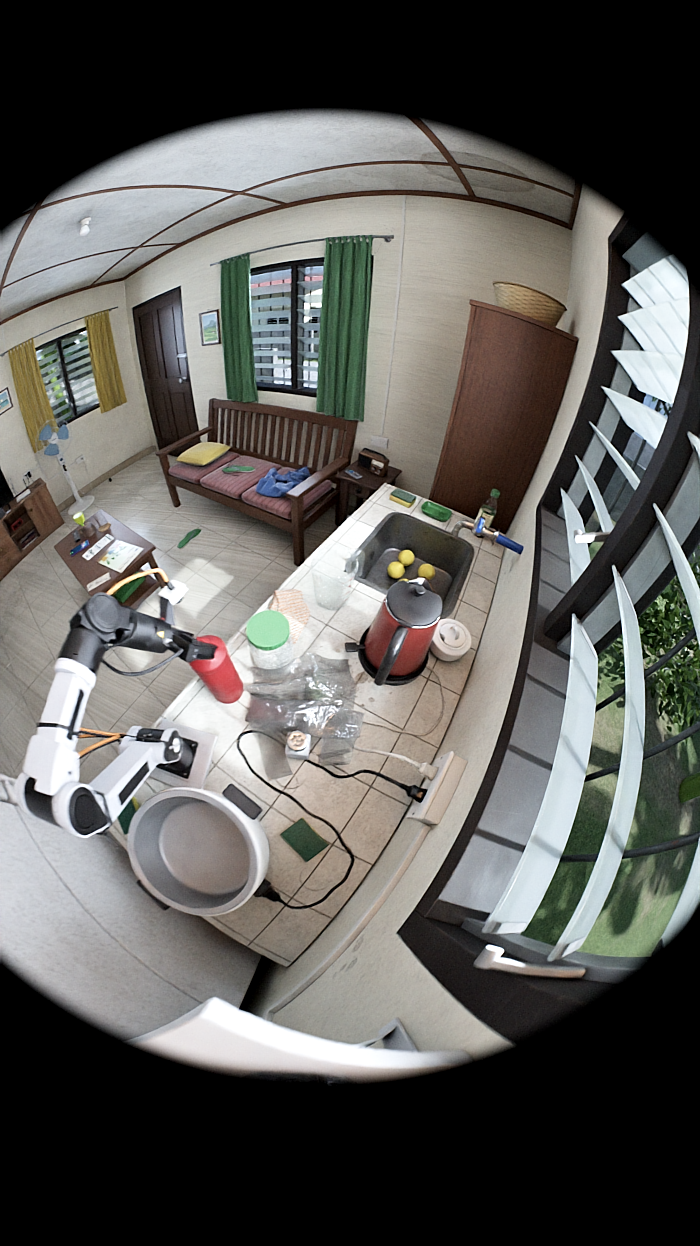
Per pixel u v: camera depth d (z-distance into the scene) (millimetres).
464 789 350
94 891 240
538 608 450
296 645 774
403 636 559
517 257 584
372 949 189
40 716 1283
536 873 161
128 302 1799
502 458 960
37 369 1464
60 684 257
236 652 754
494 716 411
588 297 316
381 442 1893
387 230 776
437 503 1269
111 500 2757
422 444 1775
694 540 165
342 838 487
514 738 315
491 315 602
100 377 2190
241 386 2058
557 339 526
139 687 1517
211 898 334
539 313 541
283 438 2349
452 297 985
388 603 591
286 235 976
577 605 345
